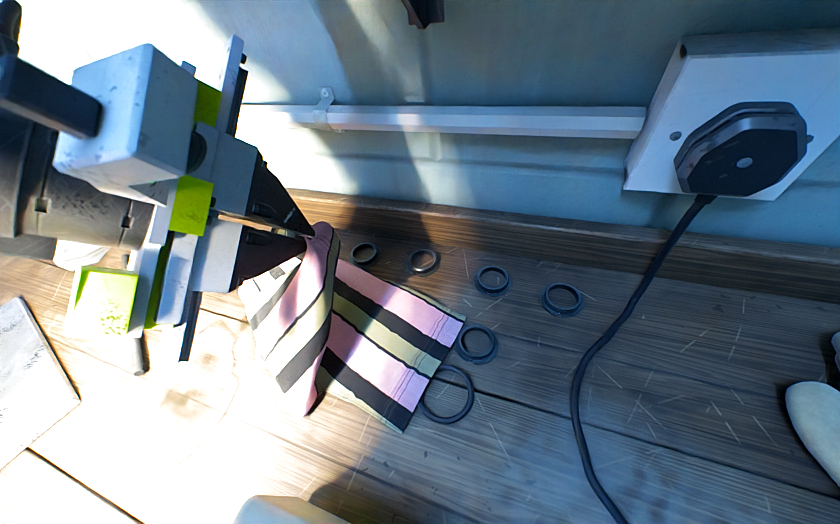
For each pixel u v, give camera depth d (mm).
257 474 245
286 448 254
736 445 213
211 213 180
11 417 298
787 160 162
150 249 150
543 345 276
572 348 271
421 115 248
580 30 191
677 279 293
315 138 329
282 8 238
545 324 288
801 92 156
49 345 363
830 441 191
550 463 222
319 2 227
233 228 176
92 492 258
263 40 263
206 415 282
